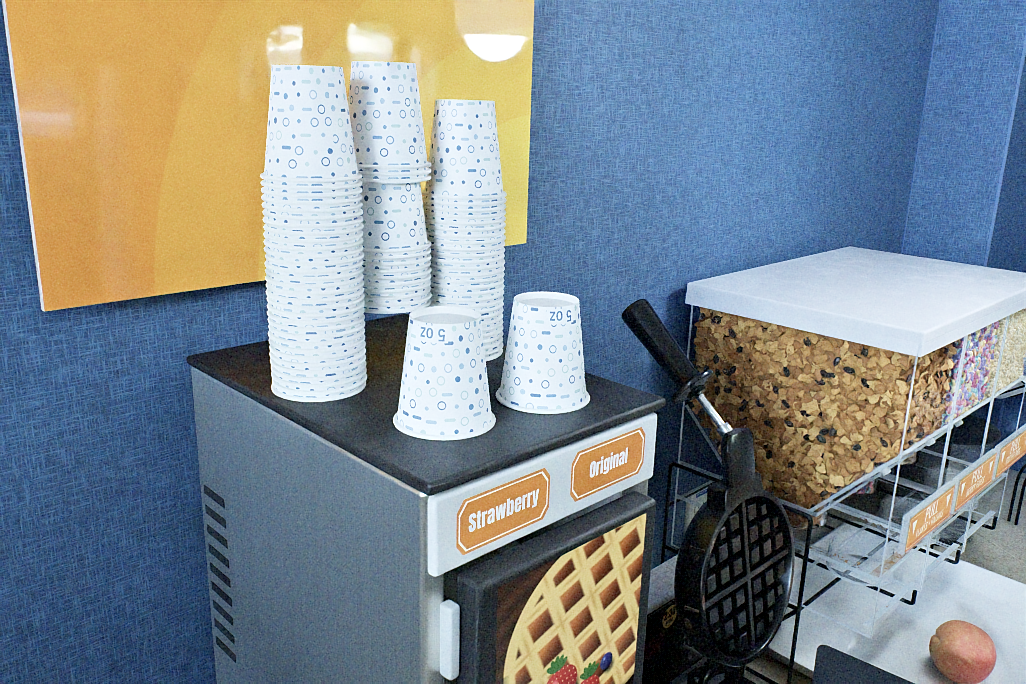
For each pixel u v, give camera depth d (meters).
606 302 1.124
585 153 1.033
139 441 0.726
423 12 0.798
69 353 0.671
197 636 0.806
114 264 0.654
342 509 0.551
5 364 0.641
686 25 1.114
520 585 0.522
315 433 0.556
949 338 1.038
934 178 1.694
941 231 1.702
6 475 0.658
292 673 0.649
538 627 0.544
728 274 1.259
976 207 1.648
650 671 0.941
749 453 0.874
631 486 0.634
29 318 0.646
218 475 0.685
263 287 0.775
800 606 1.156
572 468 0.563
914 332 0.984
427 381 0.531
